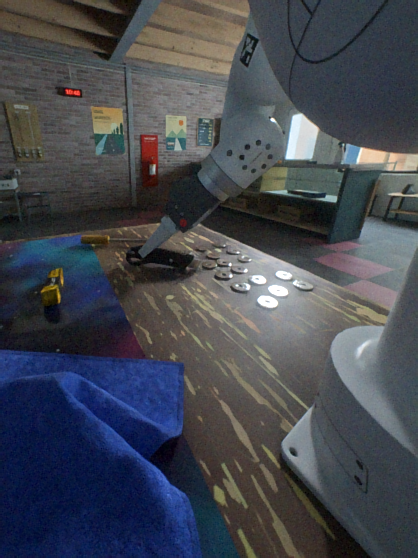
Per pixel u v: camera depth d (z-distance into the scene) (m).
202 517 0.143
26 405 0.193
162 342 0.277
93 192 4.832
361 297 0.367
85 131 4.428
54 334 0.288
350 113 0.065
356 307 0.342
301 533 0.140
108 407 0.194
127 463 0.154
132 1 2.936
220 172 0.330
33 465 0.161
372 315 0.325
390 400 0.132
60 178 4.499
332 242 2.926
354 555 0.134
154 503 0.141
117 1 2.875
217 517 0.143
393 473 0.120
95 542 0.133
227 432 0.185
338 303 0.351
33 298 0.364
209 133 5.482
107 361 0.247
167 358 0.255
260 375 0.234
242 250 0.559
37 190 4.399
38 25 3.529
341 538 0.139
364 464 0.132
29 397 0.199
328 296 0.369
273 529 0.141
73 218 4.231
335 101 0.066
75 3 3.128
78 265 0.478
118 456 0.157
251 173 0.325
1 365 0.243
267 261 0.498
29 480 0.156
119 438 0.167
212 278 0.428
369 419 0.127
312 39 0.064
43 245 0.590
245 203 4.384
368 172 2.775
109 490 0.147
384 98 0.057
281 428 0.188
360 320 0.315
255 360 0.251
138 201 5.300
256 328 0.299
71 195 4.674
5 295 0.372
